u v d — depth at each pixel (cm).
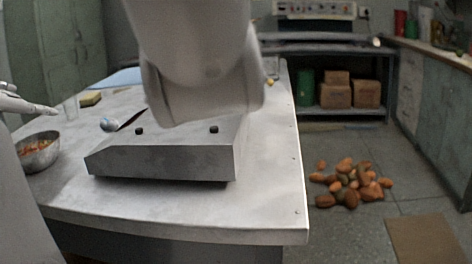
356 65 292.4
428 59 166.8
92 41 230.4
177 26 15.8
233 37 18.2
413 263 106.2
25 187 18.4
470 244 104.9
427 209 139.6
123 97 96.3
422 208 141.5
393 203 151.3
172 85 20.7
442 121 153.7
